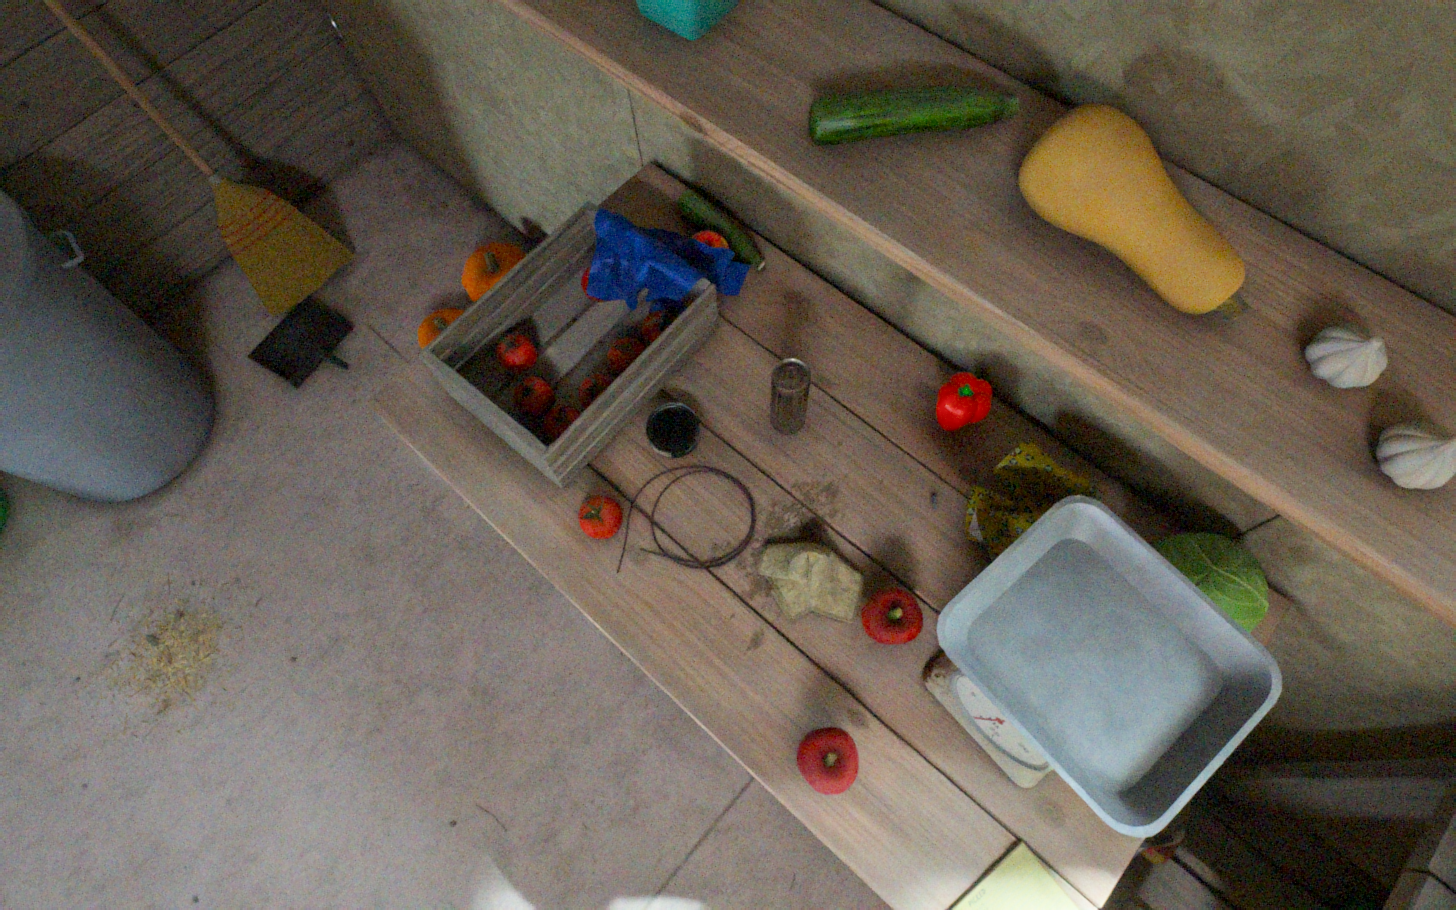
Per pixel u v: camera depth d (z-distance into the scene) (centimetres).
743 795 172.3
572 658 185.8
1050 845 97.4
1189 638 82.9
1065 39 73.1
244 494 206.2
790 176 74.9
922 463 119.0
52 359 162.6
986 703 94.0
